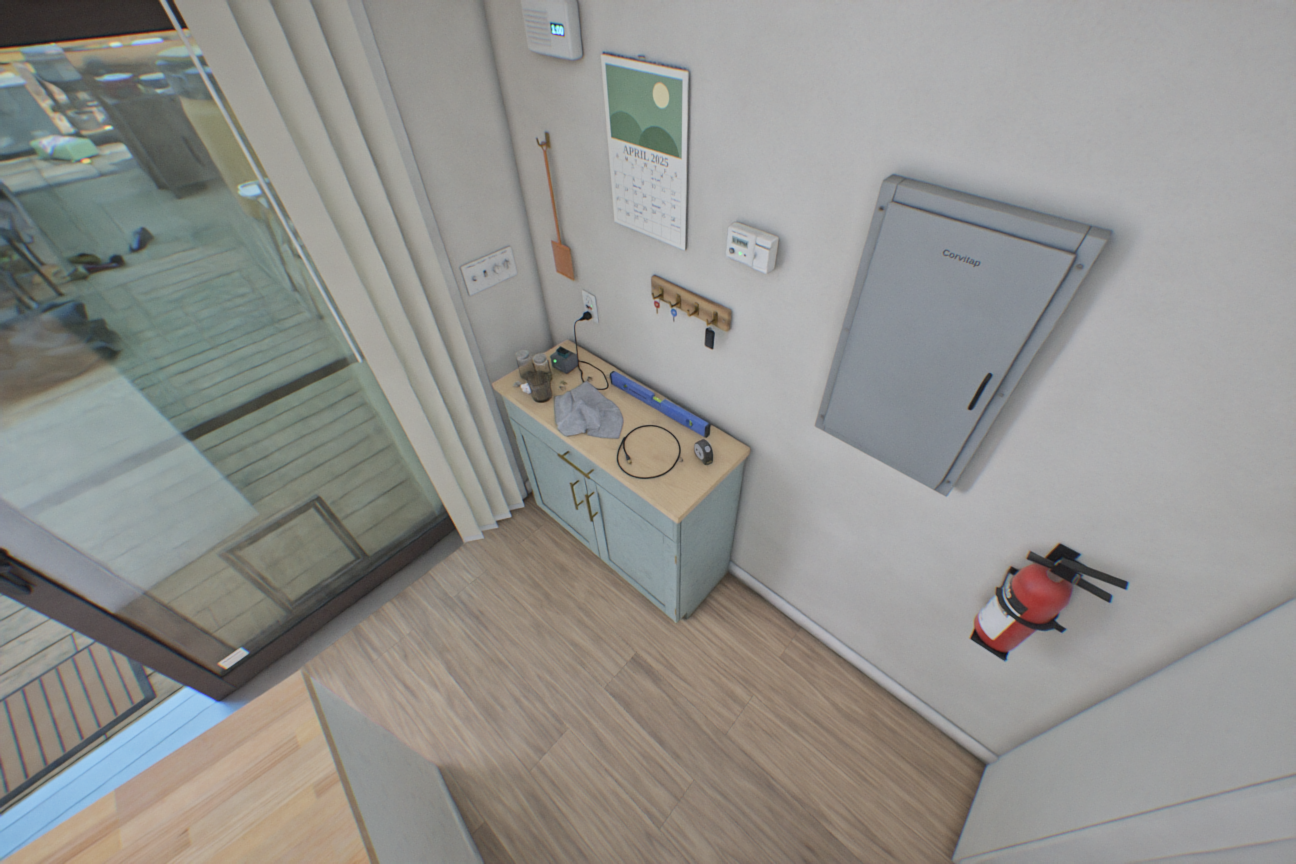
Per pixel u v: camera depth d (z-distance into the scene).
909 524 1.451
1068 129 0.785
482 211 1.736
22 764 1.795
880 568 1.638
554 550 2.413
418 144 1.489
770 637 2.133
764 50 1.016
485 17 1.467
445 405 1.945
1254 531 0.910
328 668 2.036
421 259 1.596
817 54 0.957
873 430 1.284
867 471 1.447
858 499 1.533
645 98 1.249
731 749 1.850
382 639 2.117
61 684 1.978
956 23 0.804
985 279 0.926
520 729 1.890
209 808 0.974
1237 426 0.846
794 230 1.188
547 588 2.279
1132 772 1.062
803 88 1.006
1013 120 0.823
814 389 1.412
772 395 1.534
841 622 1.962
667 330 1.697
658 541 1.767
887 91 0.915
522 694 1.974
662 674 2.028
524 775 1.791
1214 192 0.721
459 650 2.088
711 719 1.917
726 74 1.093
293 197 1.284
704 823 1.700
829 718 1.922
